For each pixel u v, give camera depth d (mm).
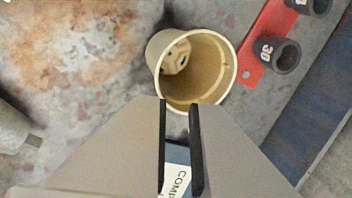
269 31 436
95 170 64
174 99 350
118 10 352
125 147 71
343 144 469
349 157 455
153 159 70
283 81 495
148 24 372
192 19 391
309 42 484
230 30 419
